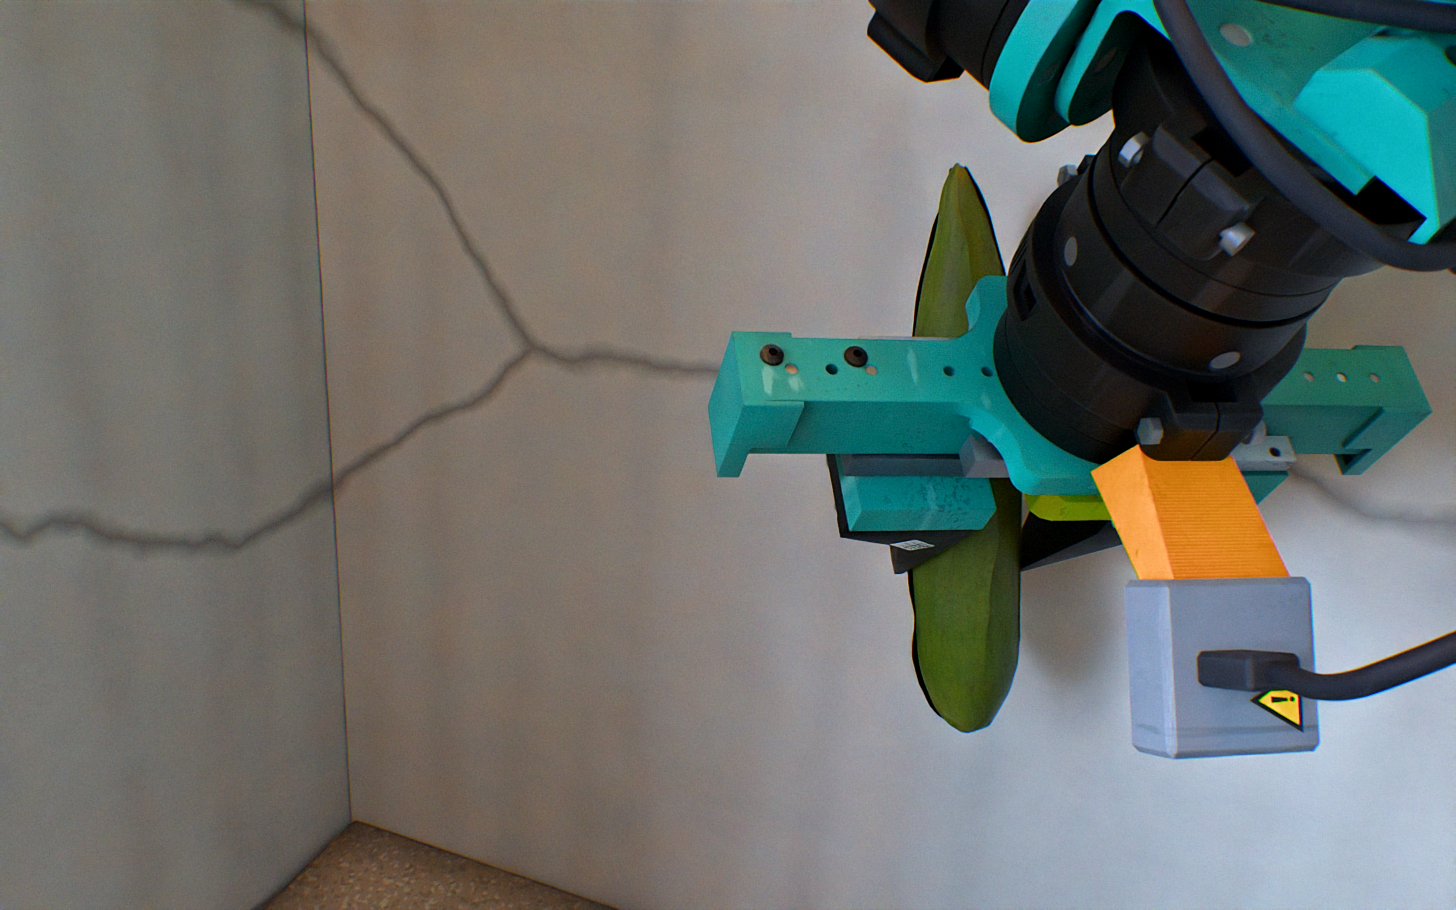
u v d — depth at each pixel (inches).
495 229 19.21
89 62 15.72
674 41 17.23
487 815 23.62
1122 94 10.16
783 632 19.96
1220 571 10.95
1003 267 15.21
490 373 20.16
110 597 17.90
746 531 19.55
